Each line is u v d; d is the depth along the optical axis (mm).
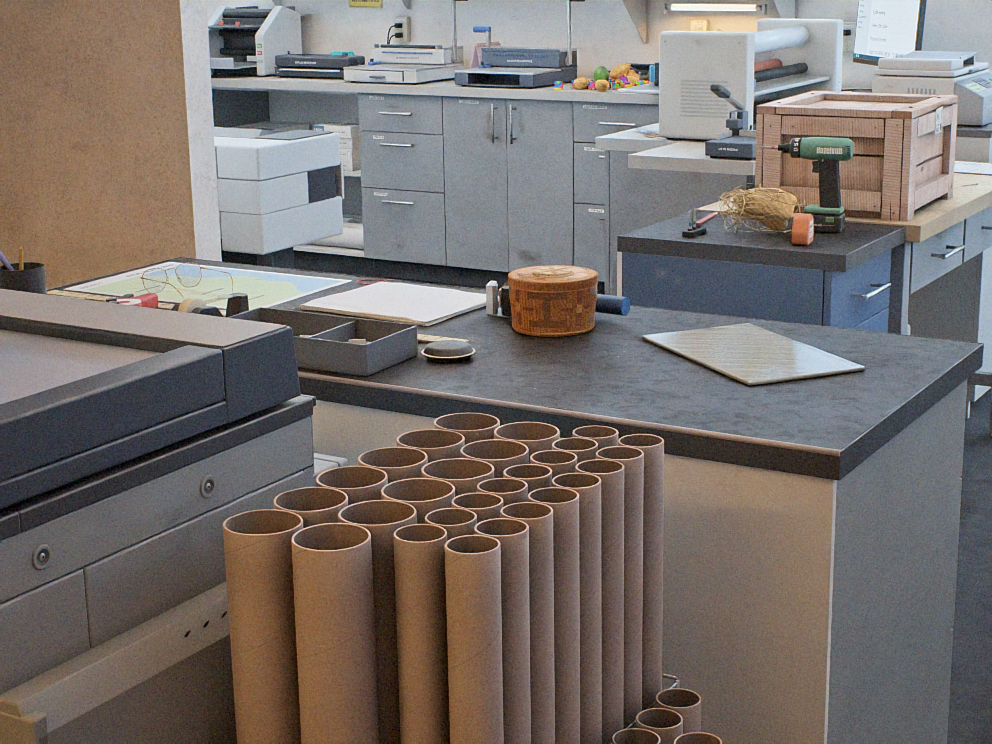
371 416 2505
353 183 8490
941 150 4414
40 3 4446
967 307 5373
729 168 4837
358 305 2961
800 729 2249
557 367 2551
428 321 2837
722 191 4865
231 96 8393
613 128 7019
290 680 1718
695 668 2313
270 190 4645
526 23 7787
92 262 4565
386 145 7581
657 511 1963
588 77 7685
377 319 2892
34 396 1647
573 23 7661
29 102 4550
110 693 1666
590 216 7172
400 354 2587
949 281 5384
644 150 5361
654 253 3961
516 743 1716
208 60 4318
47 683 1625
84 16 4376
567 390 2421
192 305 2705
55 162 4551
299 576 1645
